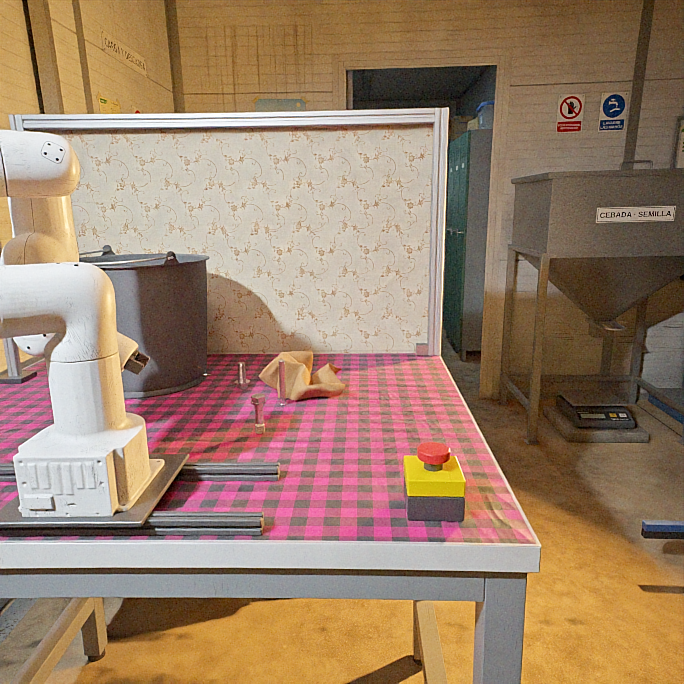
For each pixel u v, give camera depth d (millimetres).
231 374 1275
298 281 1404
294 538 642
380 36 3233
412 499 666
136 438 687
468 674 1567
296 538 642
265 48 3271
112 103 2501
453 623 1751
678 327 3569
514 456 2883
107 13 2477
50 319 624
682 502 2439
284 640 1693
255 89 3325
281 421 991
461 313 4513
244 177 1349
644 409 3515
